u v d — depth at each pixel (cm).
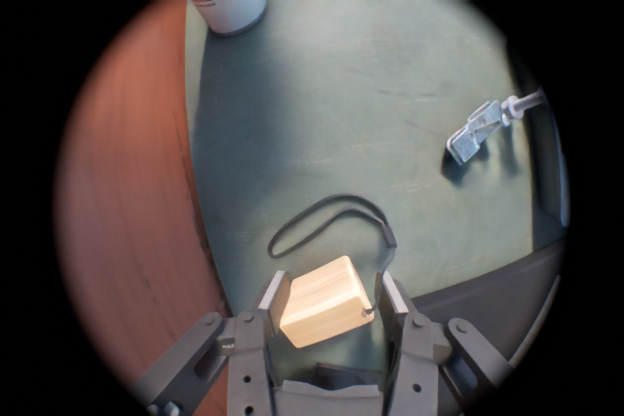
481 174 11.5
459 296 11.0
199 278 13.3
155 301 8.6
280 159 12.7
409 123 11.7
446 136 11.5
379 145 12.1
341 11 10.9
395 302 7.0
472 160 11.5
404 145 11.9
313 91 12.0
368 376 13.8
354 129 12.1
